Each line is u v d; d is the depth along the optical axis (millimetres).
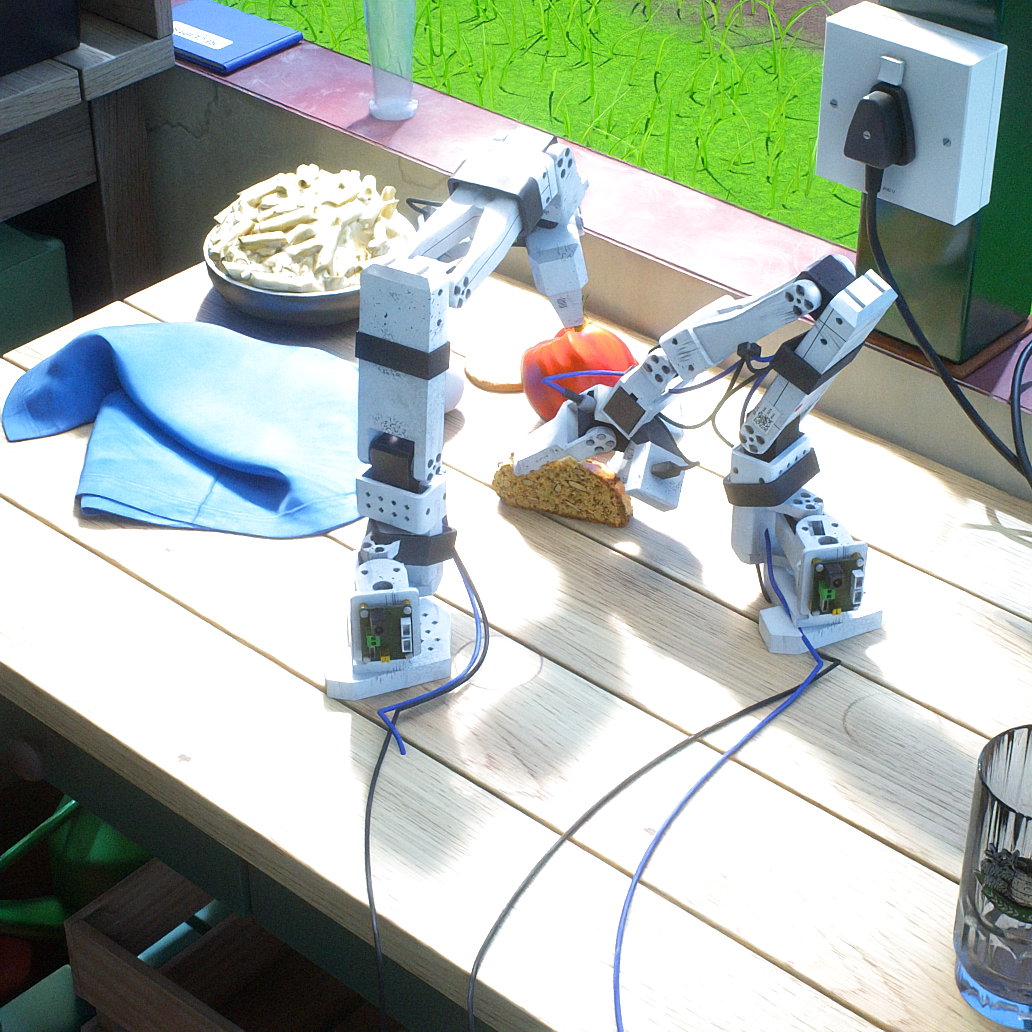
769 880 1375
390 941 1358
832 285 1459
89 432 1782
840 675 1533
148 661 1549
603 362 1727
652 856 1392
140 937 1989
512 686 1525
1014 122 1627
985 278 1685
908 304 1716
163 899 1995
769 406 1512
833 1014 1287
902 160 1594
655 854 1393
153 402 1756
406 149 2029
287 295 1852
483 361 1846
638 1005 1293
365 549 1521
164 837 1560
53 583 1621
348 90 2130
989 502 1699
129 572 1635
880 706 1507
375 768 1453
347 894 1369
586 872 1381
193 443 1733
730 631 1573
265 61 2185
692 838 1405
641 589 1613
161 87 2219
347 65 2176
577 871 1382
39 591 1614
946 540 1659
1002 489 1722
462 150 2027
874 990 1302
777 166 3780
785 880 1374
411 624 1481
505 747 1475
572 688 1523
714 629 1575
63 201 2420
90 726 1501
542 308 1937
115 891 1943
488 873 1380
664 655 1552
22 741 1585
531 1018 1289
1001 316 1728
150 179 2247
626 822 1417
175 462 1729
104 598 1607
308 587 1616
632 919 1348
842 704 1509
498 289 1964
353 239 1880
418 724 1494
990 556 1643
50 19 2093
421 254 1504
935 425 1739
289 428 1751
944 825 1413
